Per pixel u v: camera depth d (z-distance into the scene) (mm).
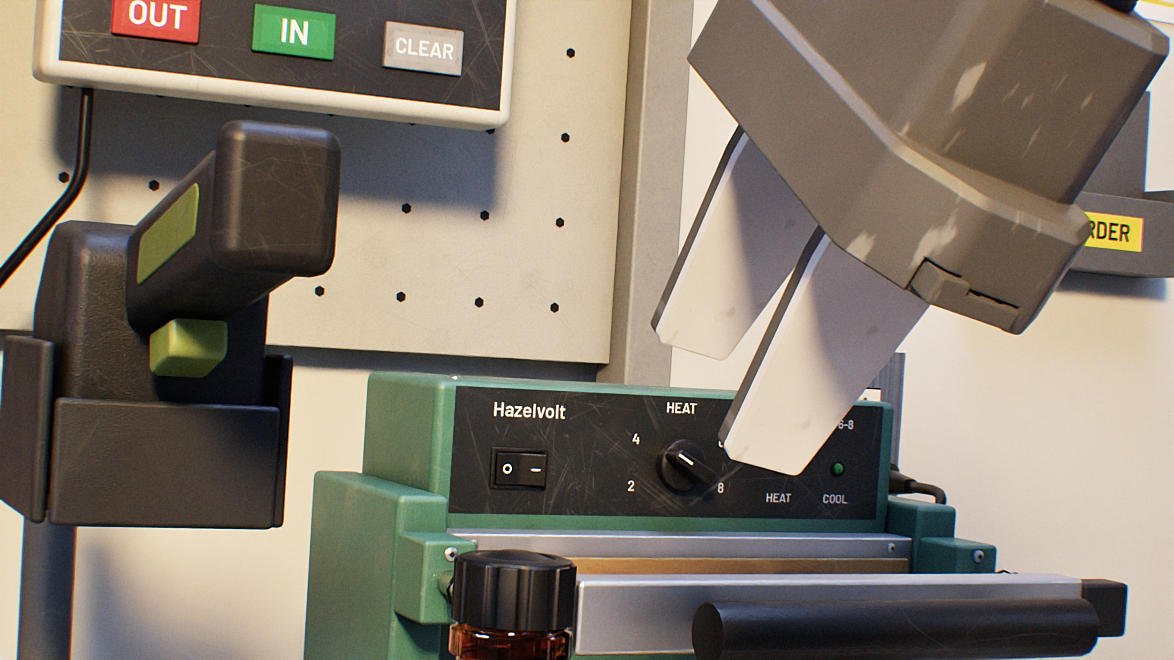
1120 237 1208
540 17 1031
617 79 1053
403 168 999
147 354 580
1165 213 1225
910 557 828
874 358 406
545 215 1037
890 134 359
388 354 1031
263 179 477
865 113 367
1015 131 363
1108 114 367
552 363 1075
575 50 1041
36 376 567
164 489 577
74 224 592
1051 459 1239
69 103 920
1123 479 1268
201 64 843
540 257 1036
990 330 1213
